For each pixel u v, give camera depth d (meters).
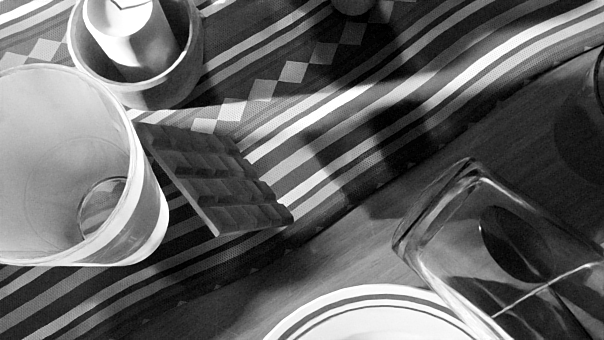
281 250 0.477
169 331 0.469
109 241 0.341
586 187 0.479
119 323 0.470
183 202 0.488
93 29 0.425
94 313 0.472
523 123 0.491
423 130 0.492
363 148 0.491
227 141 0.464
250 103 0.502
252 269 0.475
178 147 0.389
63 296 0.476
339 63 0.506
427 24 0.510
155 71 0.472
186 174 0.370
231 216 0.376
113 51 0.438
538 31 0.505
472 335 0.445
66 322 0.472
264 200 0.447
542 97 0.495
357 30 0.512
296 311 0.451
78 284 0.477
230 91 0.505
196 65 0.468
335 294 0.452
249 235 0.480
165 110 0.504
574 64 0.500
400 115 0.495
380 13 0.514
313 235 0.479
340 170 0.488
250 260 0.476
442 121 0.493
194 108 0.503
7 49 0.520
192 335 0.468
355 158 0.489
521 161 0.485
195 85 0.501
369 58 0.506
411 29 0.510
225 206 0.381
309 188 0.486
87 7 0.428
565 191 0.479
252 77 0.507
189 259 0.478
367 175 0.486
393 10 0.514
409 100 0.497
